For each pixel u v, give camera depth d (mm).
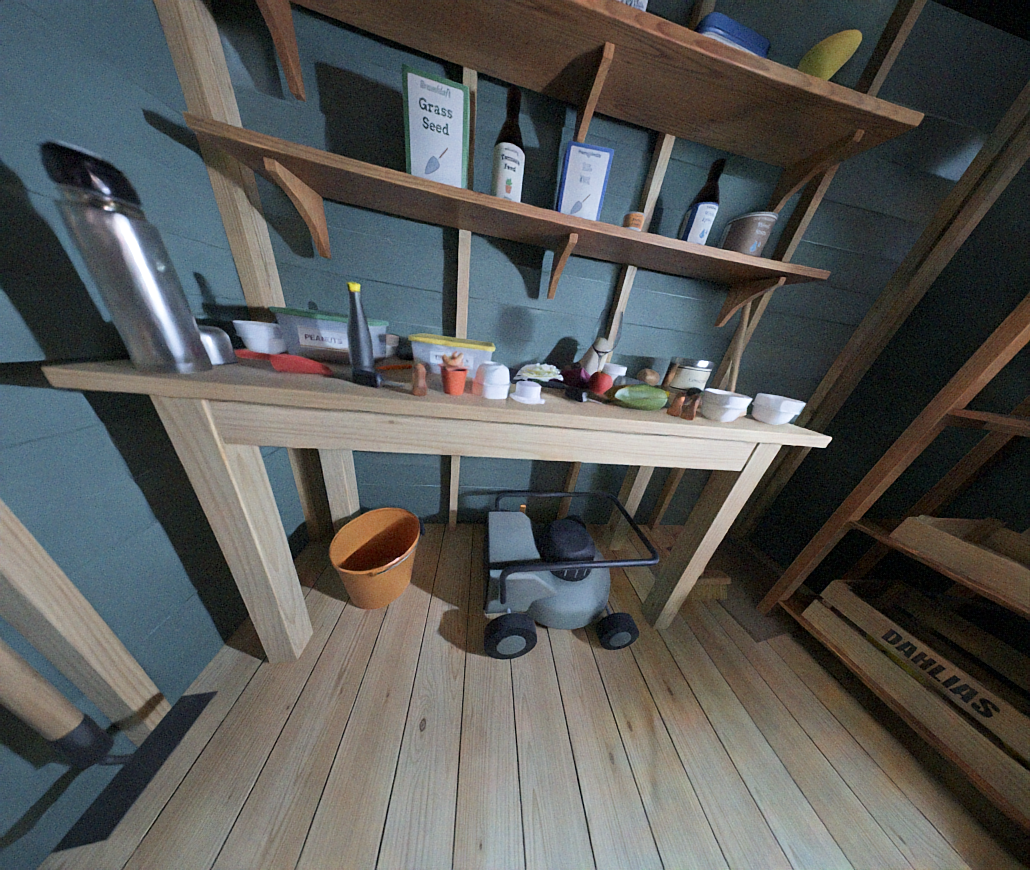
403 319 851
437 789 560
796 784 648
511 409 447
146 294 341
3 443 378
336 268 770
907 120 614
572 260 846
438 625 836
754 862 544
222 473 469
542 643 829
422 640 795
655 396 536
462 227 717
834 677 876
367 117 658
